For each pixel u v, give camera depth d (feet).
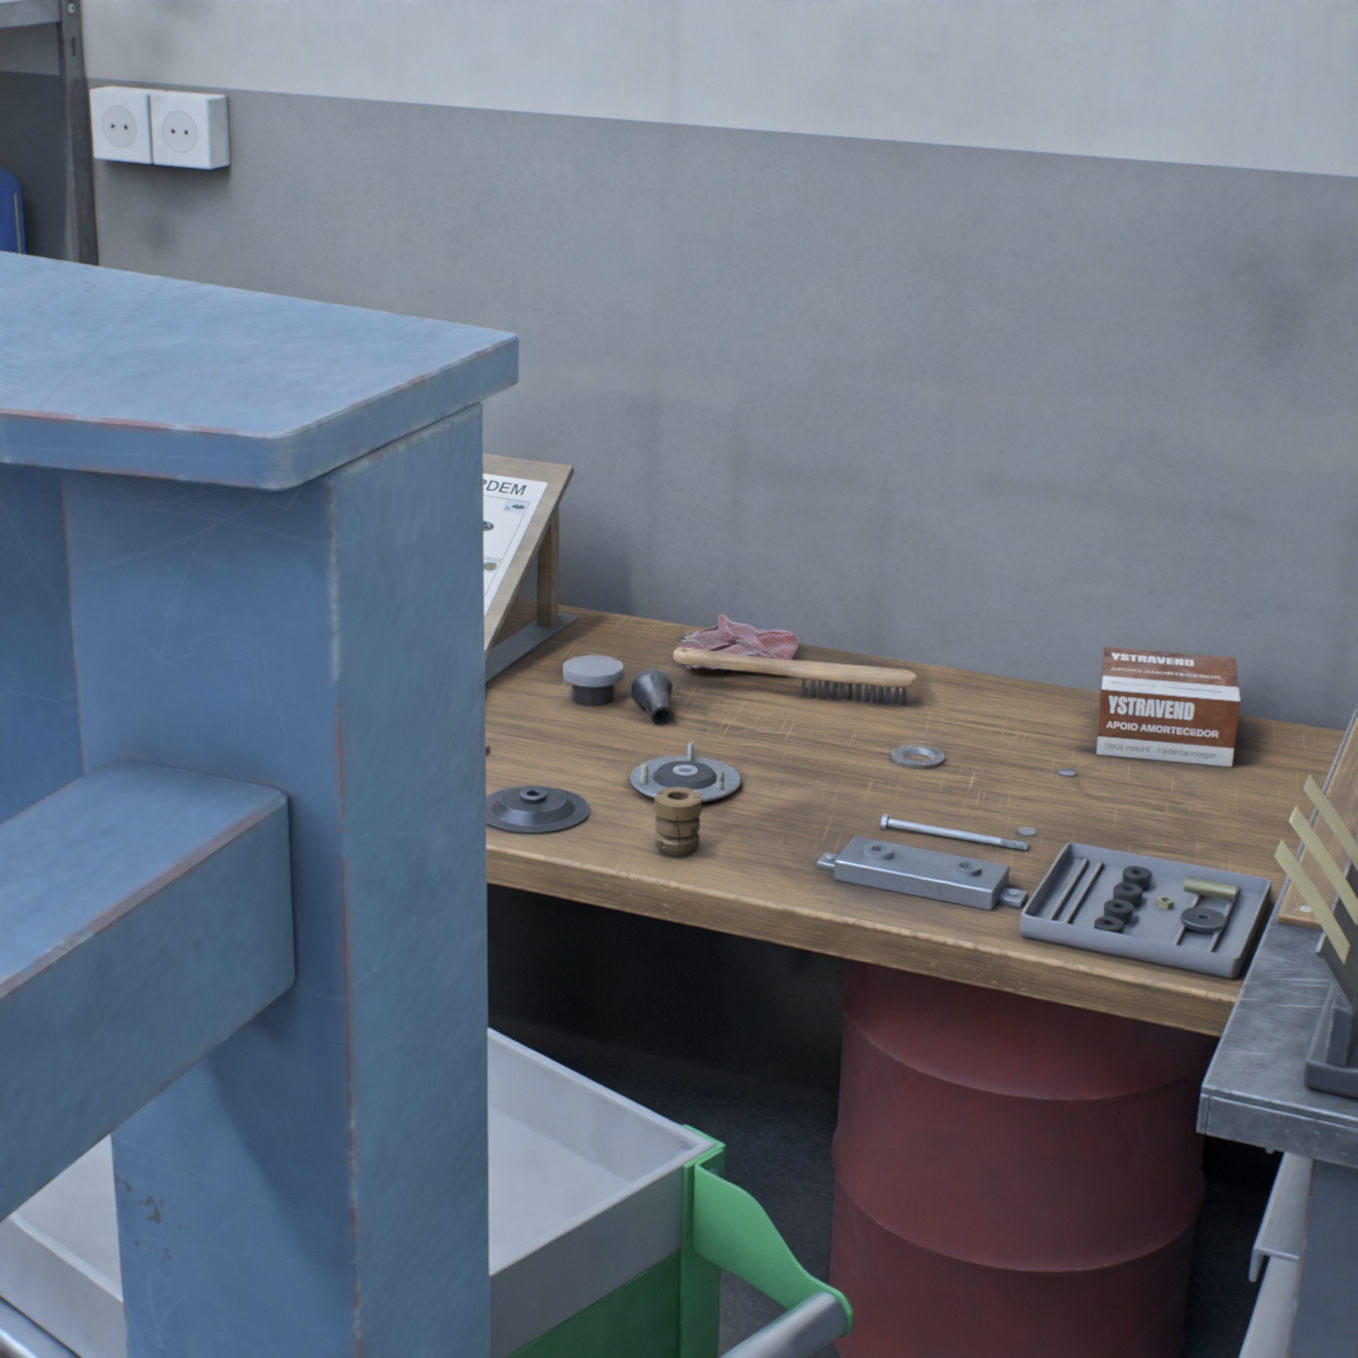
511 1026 10.183
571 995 10.054
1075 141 8.027
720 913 6.883
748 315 8.710
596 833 7.236
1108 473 8.364
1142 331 8.149
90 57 9.471
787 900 6.825
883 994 7.429
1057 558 8.544
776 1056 9.740
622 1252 4.470
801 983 9.574
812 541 8.908
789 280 8.601
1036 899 6.748
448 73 8.870
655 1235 4.537
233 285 9.557
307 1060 1.470
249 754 1.409
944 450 8.580
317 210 9.288
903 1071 7.426
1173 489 8.289
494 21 8.727
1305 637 8.276
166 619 1.400
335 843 1.408
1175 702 7.808
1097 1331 7.578
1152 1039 7.232
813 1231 8.775
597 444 9.136
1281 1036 4.271
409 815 1.476
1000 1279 7.479
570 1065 9.882
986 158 8.167
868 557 8.838
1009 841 7.193
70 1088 1.232
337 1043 1.457
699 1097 9.662
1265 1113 4.073
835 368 8.643
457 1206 1.643
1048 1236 7.406
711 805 7.457
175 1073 1.327
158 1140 1.545
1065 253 8.167
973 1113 7.304
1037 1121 7.256
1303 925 4.686
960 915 6.759
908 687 8.494
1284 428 8.065
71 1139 1.241
